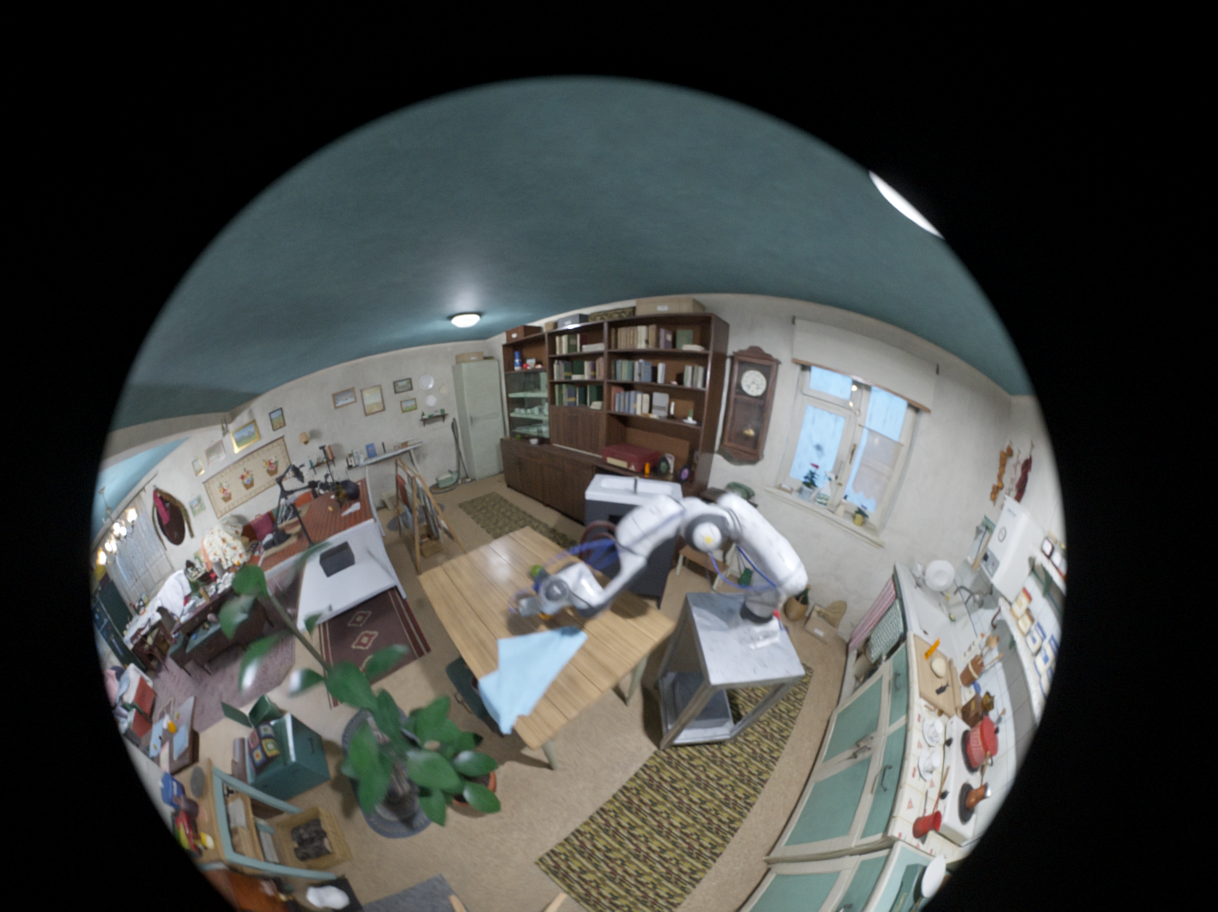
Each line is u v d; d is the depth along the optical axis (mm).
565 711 762
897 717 519
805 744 1110
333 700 1334
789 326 1124
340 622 1909
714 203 357
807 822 613
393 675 1579
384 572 2126
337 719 1237
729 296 1283
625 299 1821
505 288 1454
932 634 779
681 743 1171
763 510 1961
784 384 1391
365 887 467
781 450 1644
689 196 355
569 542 2861
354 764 424
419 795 514
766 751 1140
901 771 323
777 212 271
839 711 1071
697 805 978
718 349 1460
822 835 459
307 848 449
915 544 1019
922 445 770
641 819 958
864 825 307
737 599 1074
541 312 2290
